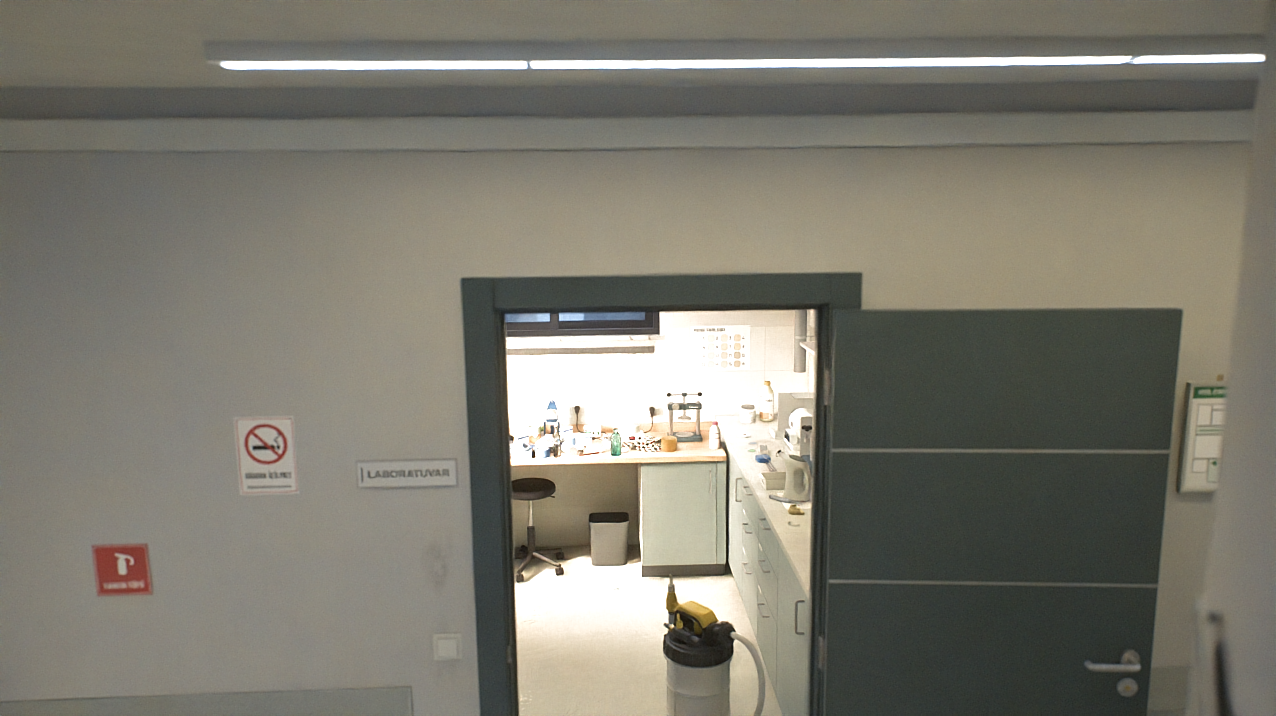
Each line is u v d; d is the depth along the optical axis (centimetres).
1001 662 252.3
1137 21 159.6
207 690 258.1
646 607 516.5
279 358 242.7
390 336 242.8
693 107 235.6
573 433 595.9
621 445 556.8
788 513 407.1
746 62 175.8
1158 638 266.4
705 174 238.7
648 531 547.0
